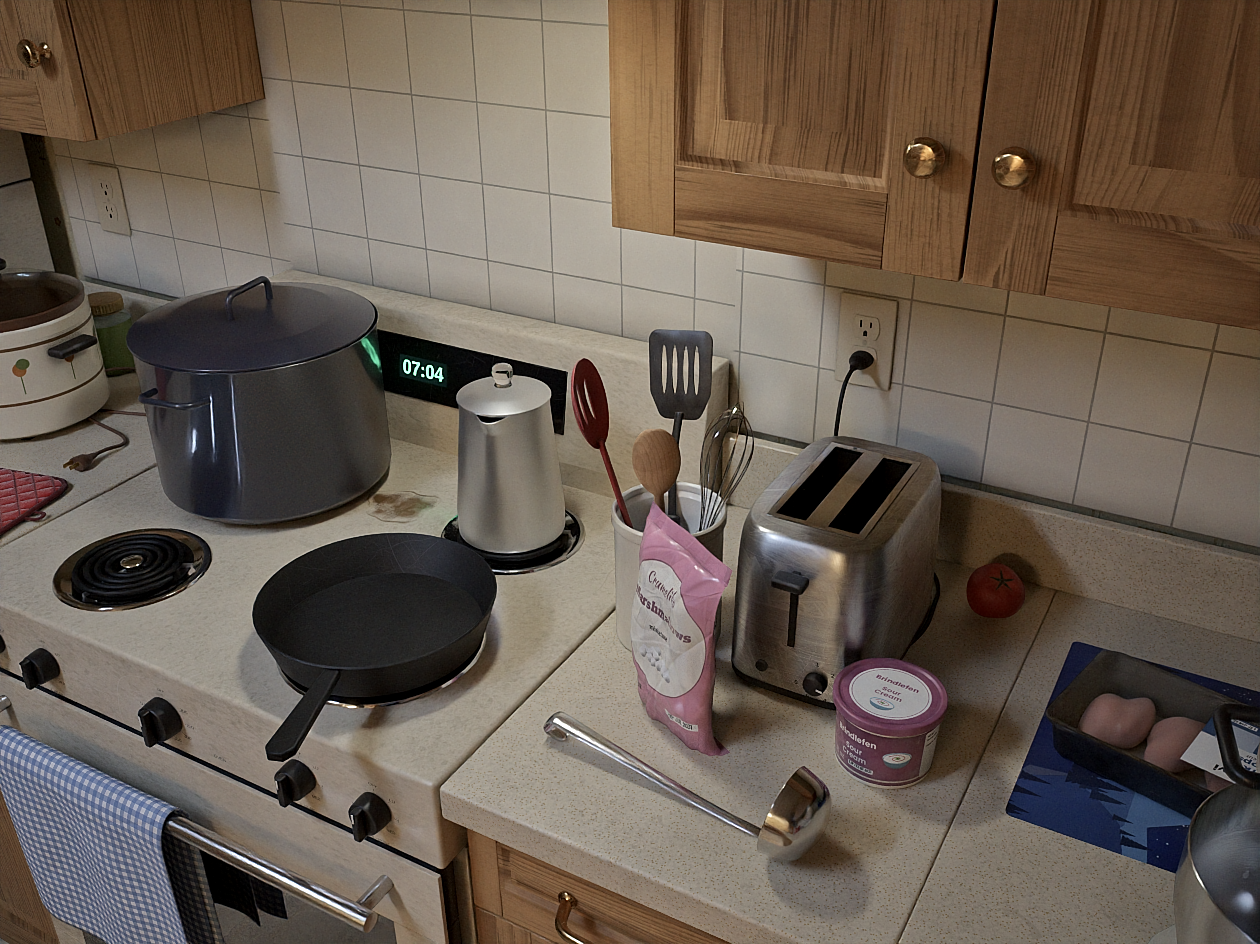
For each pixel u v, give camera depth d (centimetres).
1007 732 122.0
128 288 212.5
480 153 162.2
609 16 110.3
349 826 126.4
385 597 141.0
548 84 152.6
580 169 155.5
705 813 112.4
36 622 141.3
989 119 97.7
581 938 113.5
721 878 105.5
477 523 148.8
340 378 152.6
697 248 152.0
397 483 168.8
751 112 107.6
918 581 129.8
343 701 126.6
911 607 129.5
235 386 146.2
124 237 206.1
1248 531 132.9
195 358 146.5
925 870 106.1
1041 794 113.8
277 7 168.7
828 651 121.1
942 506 146.8
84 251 213.1
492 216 165.7
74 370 180.8
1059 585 143.6
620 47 111.1
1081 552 140.4
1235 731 114.2
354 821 119.3
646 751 120.0
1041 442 140.4
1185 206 94.0
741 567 123.5
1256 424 127.7
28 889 186.6
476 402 143.5
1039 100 95.2
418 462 174.2
